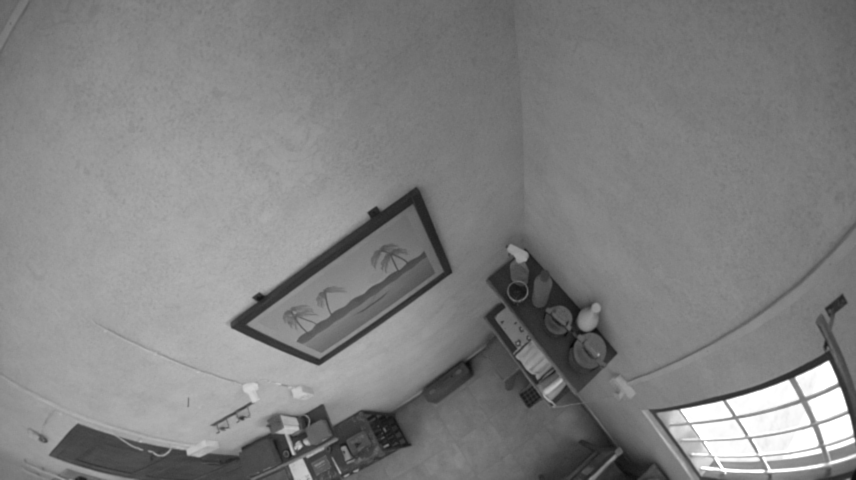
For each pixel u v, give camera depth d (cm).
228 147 46.5
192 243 52.5
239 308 70.1
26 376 30.5
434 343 157.3
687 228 45.3
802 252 19.1
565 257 104.1
